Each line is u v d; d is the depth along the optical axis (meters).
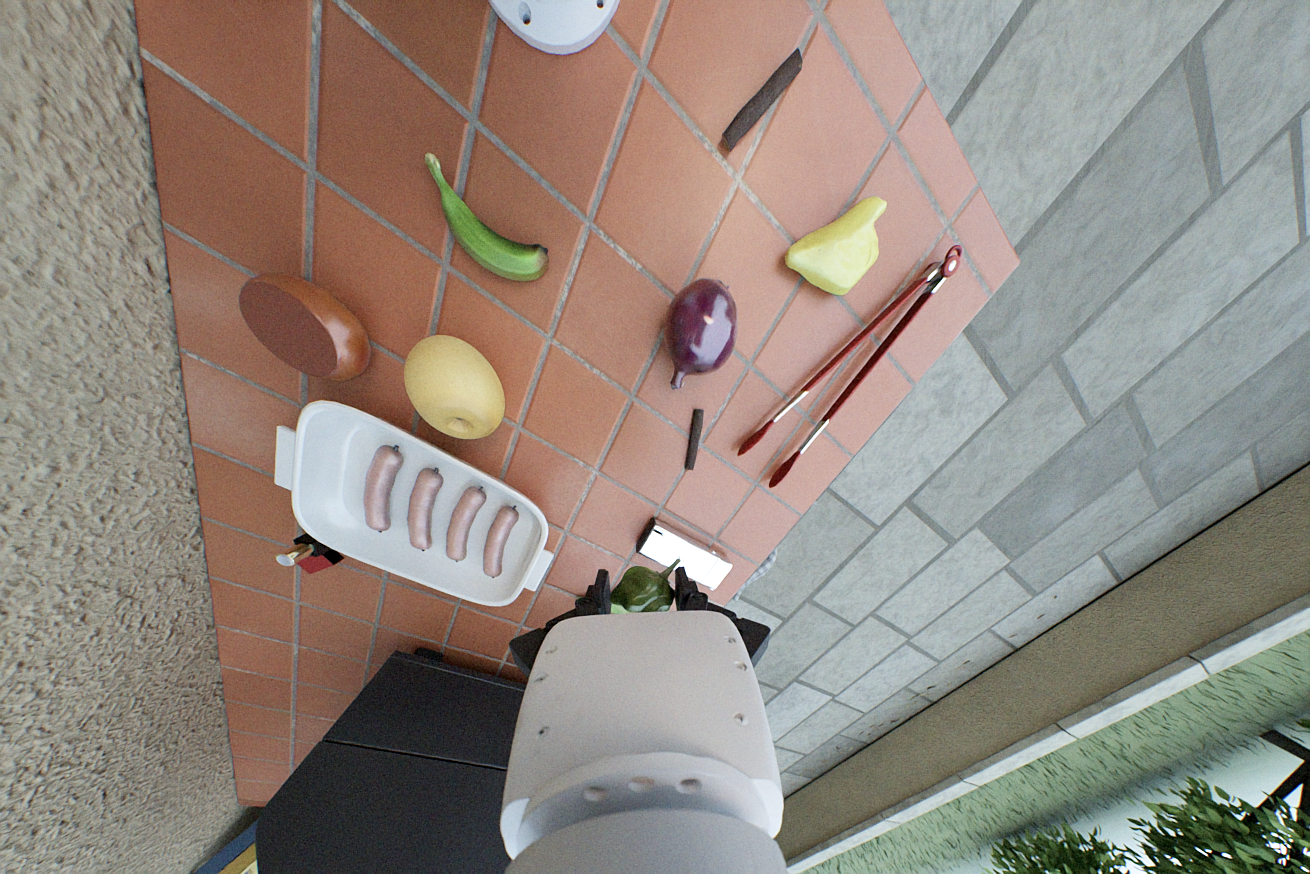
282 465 0.338
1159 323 1.104
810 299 0.341
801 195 0.298
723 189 0.290
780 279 0.330
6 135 0.197
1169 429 1.335
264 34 0.225
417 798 0.385
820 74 0.261
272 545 0.425
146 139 0.244
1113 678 1.738
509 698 0.544
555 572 0.496
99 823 0.450
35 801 0.365
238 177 0.258
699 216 0.298
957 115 0.794
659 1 0.235
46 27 0.194
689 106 0.262
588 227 0.294
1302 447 1.459
